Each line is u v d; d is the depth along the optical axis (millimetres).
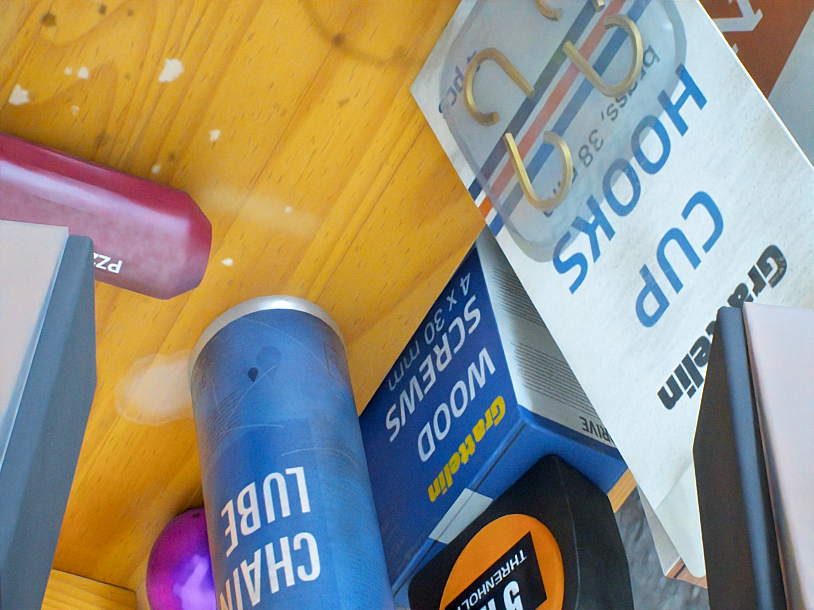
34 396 128
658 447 519
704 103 507
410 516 638
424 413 646
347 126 590
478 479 613
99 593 690
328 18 564
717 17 558
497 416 610
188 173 588
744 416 133
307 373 608
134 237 562
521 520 602
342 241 619
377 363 657
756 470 129
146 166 583
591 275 535
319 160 596
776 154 491
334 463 587
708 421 142
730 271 501
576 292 539
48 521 131
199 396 621
